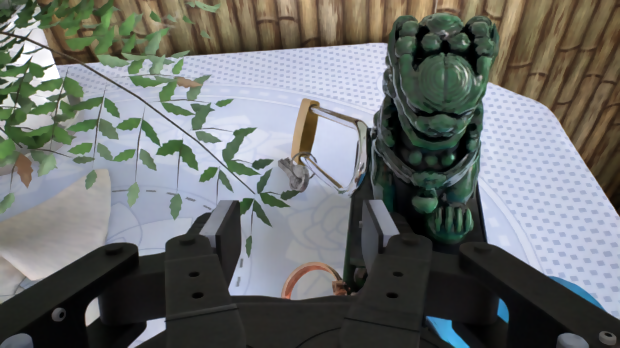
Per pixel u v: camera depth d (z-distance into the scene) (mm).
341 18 489
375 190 222
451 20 169
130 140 397
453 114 165
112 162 378
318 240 307
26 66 238
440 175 189
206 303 81
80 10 272
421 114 169
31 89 227
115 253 112
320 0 473
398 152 200
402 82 168
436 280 115
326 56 467
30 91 225
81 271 103
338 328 83
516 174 337
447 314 116
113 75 473
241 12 482
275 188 344
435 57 165
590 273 274
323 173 266
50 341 88
